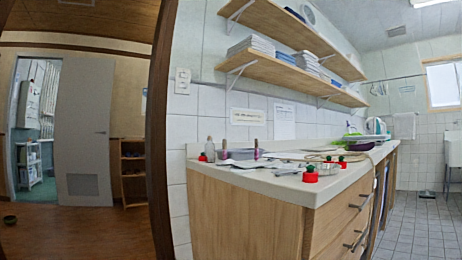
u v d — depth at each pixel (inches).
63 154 63.00
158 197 25.99
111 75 78.38
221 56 35.65
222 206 20.19
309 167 13.90
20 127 63.26
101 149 74.10
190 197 27.89
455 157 49.49
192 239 27.73
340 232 15.59
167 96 28.30
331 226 13.54
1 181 37.60
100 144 74.03
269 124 42.96
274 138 43.52
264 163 24.42
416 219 47.53
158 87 27.35
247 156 28.77
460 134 55.40
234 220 18.25
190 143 29.83
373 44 92.68
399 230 44.96
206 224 23.41
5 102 42.60
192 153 29.92
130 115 90.00
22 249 20.76
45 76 93.28
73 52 68.86
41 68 86.58
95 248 38.46
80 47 71.11
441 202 51.67
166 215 26.39
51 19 51.08
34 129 84.14
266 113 42.57
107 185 73.79
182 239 27.70
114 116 84.31
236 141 36.68
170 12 28.69
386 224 52.03
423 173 73.79
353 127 82.65
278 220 13.56
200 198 24.88
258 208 15.49
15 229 26.17
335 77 71.49
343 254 16.36
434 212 46.53
